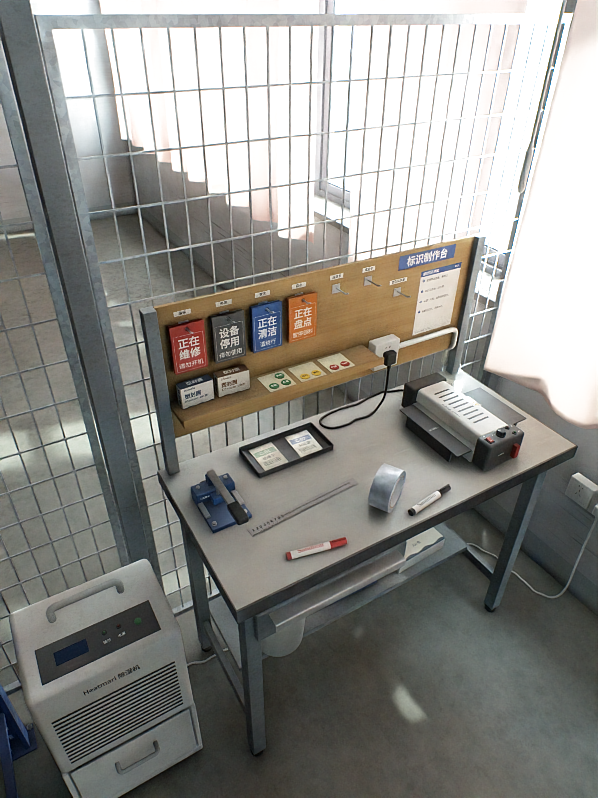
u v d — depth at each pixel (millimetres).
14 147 975
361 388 2955
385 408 1702
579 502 1891
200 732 1682
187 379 1349
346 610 1796
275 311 1352
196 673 1829
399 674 1832
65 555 2211
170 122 3720
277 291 1353
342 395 3122
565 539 2037
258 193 2956
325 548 1251
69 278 1119
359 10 1964
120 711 1335
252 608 1152
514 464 1501
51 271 1110
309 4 2234
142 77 4009
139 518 1538
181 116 3673
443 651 1898
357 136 2199
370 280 1485
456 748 1652
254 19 1066
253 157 2864
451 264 1612
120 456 1401
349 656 1881
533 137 1444
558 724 1709
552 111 1447
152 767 1543
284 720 1712
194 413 1320
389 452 1537
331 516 1344
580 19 1331
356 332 1557
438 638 1937
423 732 1687
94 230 5299
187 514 1346
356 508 1366
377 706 1748
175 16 998
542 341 1711
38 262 4649
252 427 2882
